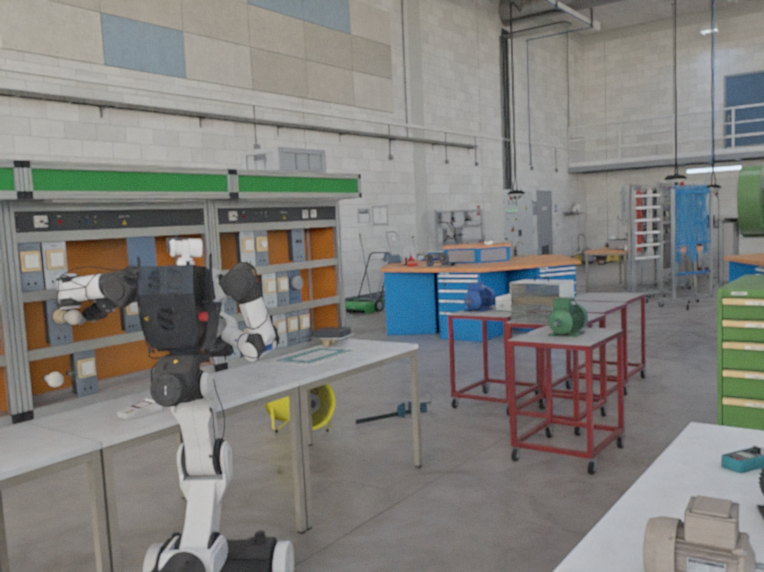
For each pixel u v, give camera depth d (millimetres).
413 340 8782
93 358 3116
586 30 20593
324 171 4188
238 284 2530
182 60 9369
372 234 12886
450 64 14990
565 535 3284
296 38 11120
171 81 9276
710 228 10630
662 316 9745
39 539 3520
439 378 6628
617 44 20572
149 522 3660
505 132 17038
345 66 12111
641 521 1681
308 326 4251
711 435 2284
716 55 19094
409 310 9205
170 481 4245
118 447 2606
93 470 2526
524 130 18000
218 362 3685
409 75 13751
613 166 19637
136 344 3587
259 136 10567
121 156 8703
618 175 20958
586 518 3455
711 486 1870
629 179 20785
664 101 19989
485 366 5949
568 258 9347
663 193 12115
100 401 3147
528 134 18198
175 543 2656
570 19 19333
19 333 2841
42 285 2931
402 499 3800
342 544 3302
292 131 11138
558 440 4657
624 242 12695
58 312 2971
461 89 15385
